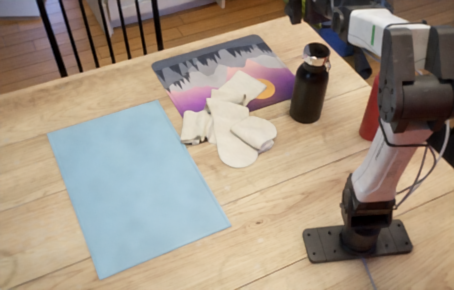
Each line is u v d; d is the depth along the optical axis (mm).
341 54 2464
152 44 2616
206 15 2801
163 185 1059
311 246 962
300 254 962
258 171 1093
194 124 1163
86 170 1080
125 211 1014
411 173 1101
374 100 1079
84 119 1183
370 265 950
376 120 1110
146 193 1045
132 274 926
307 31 1435
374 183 822
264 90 1260
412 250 974
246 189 1060
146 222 998
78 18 2751
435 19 2831
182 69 1308
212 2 2884
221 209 1023
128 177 1071
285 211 1026
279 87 1271
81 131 1155
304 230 985
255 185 1068
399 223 1001
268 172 1092
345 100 1249
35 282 911
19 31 2661
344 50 2445
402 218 1022
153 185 1059
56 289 903
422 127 714
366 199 857
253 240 980
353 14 841
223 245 971
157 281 918
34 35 2641
